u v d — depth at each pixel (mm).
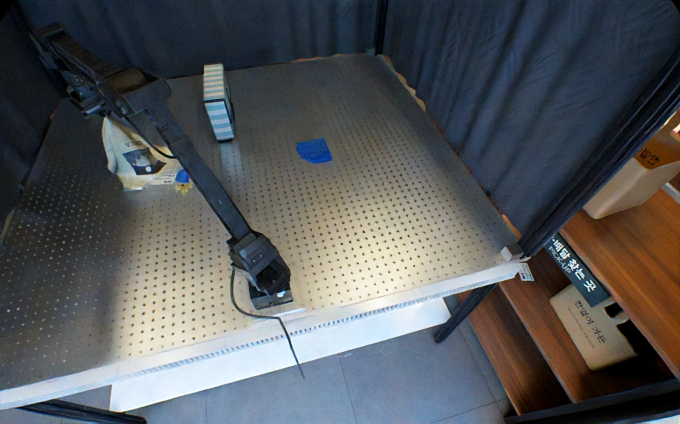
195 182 617
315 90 1417
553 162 791
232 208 652
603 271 828
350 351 1597
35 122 1204
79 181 1080
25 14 1146
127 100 504
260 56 1504
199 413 1428
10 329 777
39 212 999
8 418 1390
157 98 531
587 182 659
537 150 827
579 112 699
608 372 1046
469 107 1058
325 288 853
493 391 1492
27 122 1148
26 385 703
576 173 679
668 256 856
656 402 813
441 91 1198
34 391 698
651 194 918
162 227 967
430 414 1434
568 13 666
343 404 1456
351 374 1533
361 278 871
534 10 743
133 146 1015
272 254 715
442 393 1486
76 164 1130
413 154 1169
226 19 1350
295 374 1530
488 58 926
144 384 1286
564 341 1106
